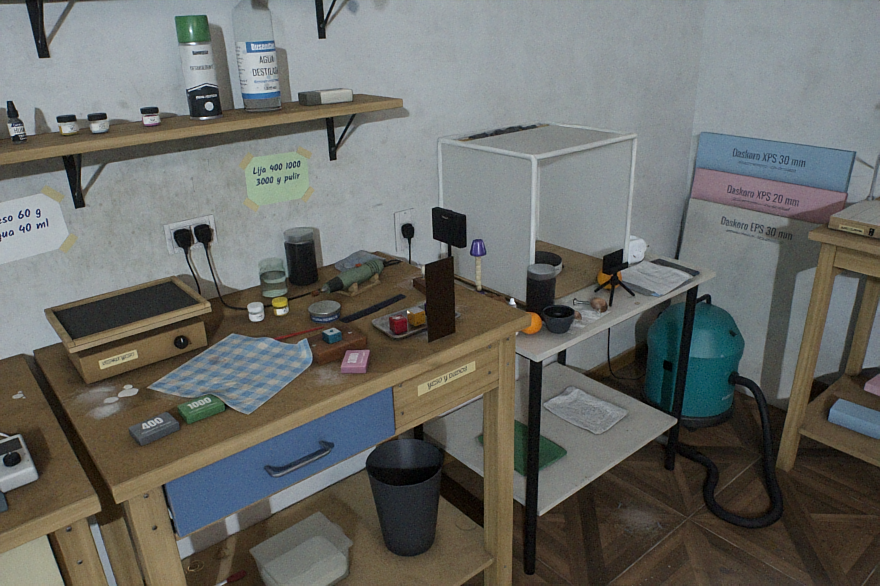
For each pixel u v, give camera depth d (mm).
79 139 1227
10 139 1260
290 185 1701
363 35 1711
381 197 1896
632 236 2131
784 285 2562
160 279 1480
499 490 1673
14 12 1230
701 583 1867
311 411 1185
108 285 1485
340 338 1360
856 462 2327
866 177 2360
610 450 2084
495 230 1852
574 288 1922
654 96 2585
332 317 1495
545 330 1701
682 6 2536
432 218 1849
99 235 1443
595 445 2111
